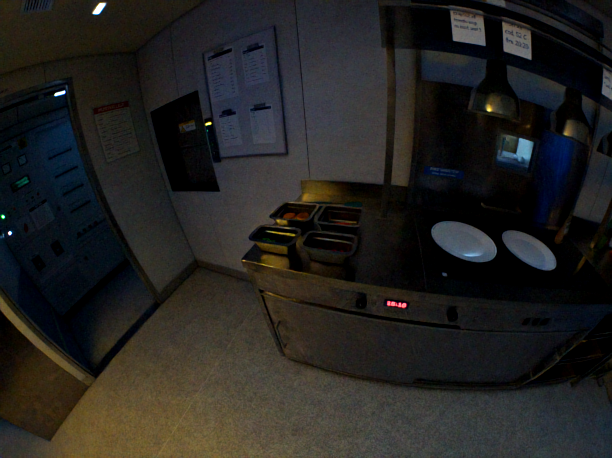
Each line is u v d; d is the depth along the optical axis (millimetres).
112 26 491
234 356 1231
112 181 1101
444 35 338
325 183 1076
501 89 319
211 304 1637
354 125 877
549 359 486
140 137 1243
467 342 609
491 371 666
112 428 623
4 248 577
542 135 511
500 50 303
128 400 833
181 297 1706
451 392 853
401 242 696
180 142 1399
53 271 1171
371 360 829
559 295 354
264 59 801
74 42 398
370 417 846
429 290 500
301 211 894
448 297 477
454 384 809
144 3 455
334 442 751
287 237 723
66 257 1331
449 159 775
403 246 675
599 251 416
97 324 1337
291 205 903
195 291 1773
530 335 480
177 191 1562
